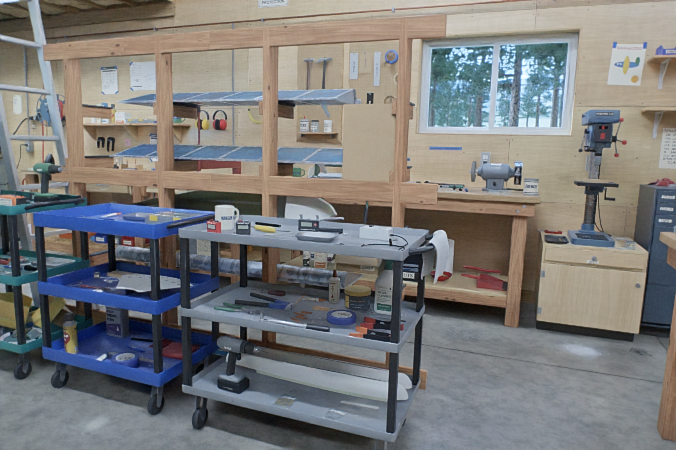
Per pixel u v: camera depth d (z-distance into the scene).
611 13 3.430
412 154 4.071
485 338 3.119
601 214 3.620
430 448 1.947
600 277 3.062
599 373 2.649
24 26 5.395
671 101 3.369
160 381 2.069
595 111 3.089
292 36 2.185
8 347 2.376
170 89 2.540
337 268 3.872
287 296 2.242
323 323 1.907
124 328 2.577
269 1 4.347
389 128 2.101
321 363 2.176
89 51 2.613
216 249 2.395
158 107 2.497
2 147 2.876
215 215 2.084
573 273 3.116
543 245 3.177
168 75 2.517
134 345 2.482
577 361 2.799
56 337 2.525
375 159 2.142
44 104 5.244
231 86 4.600
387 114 2.097
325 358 2.203
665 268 3.089
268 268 2.388
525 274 3.870
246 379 2.035
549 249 3.152
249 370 2.218
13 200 2.362
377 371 2.094
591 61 3.514
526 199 3.129
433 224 4.083
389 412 1.691
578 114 3.589
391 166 2.120
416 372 2.104
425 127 4.138
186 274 1.935
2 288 3.907
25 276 2.337
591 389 2.465
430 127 4.123
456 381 2.525
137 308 2.051
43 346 2.304
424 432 2.058
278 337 3.055
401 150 2.076
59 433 1.978
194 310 1.932
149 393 2.323
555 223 3.743
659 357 2.875
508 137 3.785
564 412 2.239
